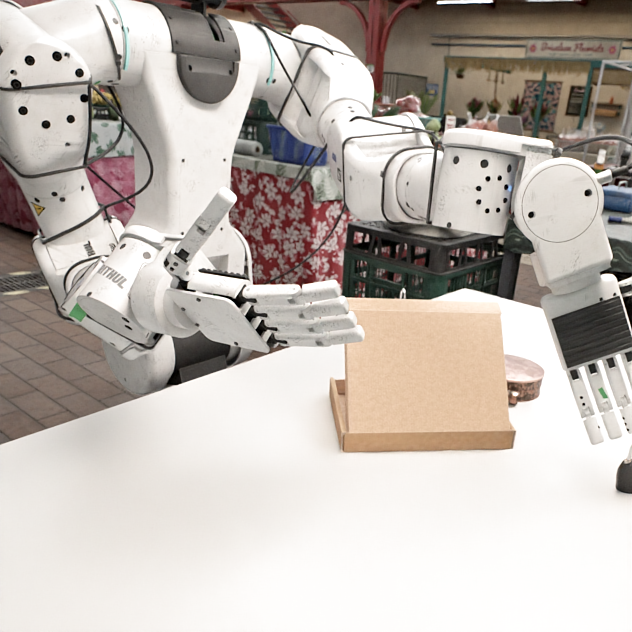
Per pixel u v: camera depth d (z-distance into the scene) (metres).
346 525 0.615
